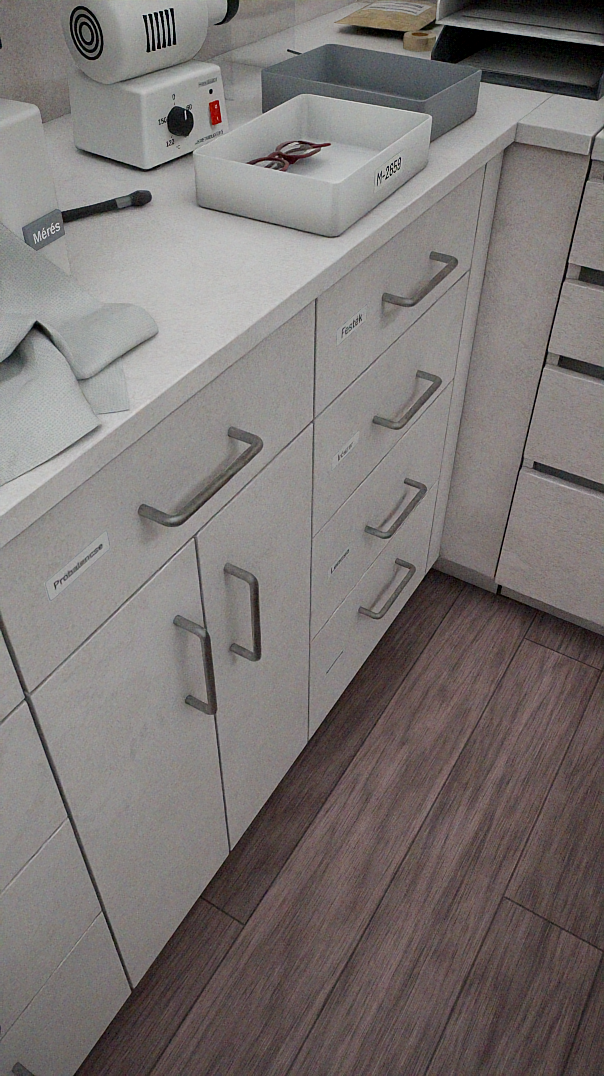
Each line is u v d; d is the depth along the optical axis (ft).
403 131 3.185
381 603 4.685
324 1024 3.726
